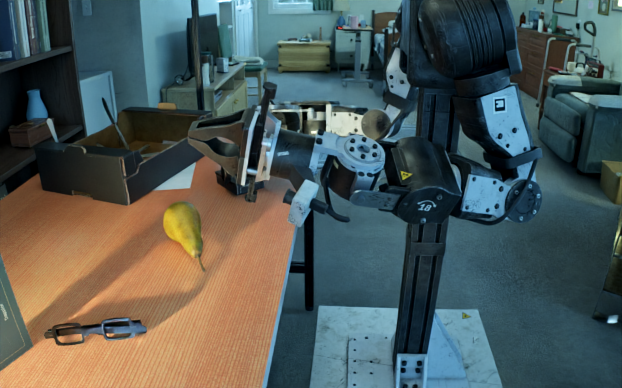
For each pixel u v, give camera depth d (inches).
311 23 281.30
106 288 28.80
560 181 124.24
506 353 64.54
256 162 21.92
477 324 43.16
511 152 21.76
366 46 269.22
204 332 25.30
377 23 275.28
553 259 87.47
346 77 261.72
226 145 22.02
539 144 154.70
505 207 22.12
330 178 21.72
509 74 20.49
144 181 41.52
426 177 20.92
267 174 21.35
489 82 20.56
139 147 53.95
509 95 20.97
